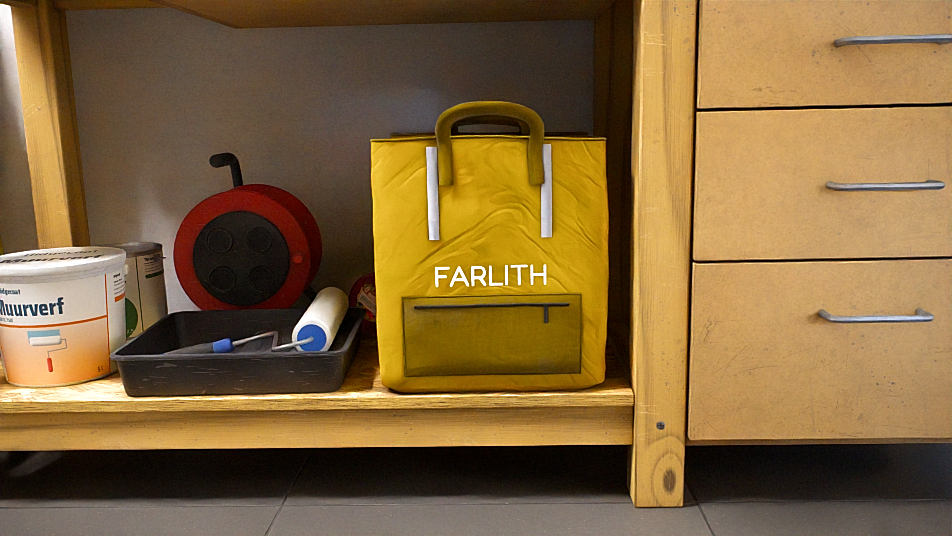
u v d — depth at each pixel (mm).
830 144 1080
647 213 1112
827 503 1193
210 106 1666
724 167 1089
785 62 1062
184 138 1679
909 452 1361
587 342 1154
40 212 1602
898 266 1107
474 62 1636
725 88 1070
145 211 1708
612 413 1181
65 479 1330
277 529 1153
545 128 1656
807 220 1099
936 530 1111
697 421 1154
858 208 1094
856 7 1048
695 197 1104
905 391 1138
